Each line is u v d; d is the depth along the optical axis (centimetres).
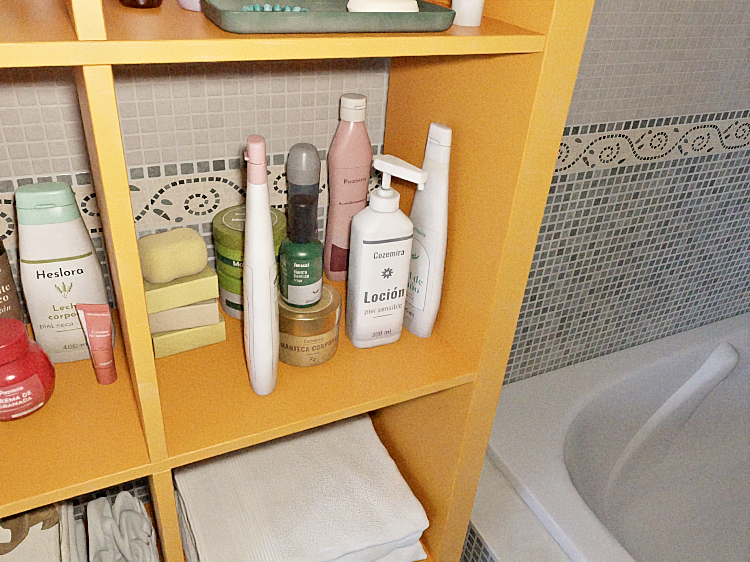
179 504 90.2
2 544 61.6
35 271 60.9
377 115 88.3
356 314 70.6
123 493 79.3
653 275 140.7
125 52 38.5
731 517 153.9
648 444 155.3
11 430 58.6
